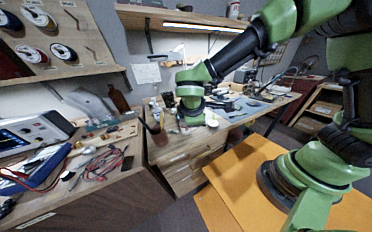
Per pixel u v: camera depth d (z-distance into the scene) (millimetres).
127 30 499
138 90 687
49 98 494
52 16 305
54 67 368
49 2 288
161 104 708
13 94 426
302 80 1179
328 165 175
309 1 67
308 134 1329
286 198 260
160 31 565
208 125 423
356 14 64
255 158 419
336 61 100
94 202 305
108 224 431
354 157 141
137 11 337
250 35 93
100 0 406
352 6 64
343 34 91
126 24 429
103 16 435
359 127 129
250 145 483
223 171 381
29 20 268
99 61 423
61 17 315
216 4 618
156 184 434
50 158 294
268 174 312
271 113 1654
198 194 810
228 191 321
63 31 333
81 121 580
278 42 91
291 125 1468
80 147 362
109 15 442
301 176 212
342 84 109
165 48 625
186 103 177
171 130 419
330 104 1133
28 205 215
